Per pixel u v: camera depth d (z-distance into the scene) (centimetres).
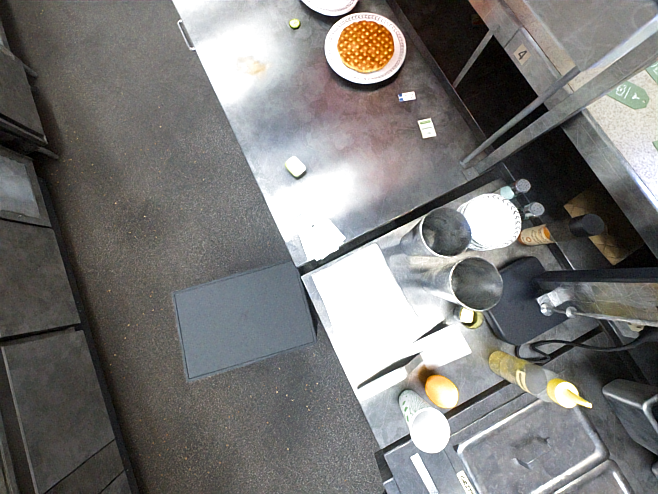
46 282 122.7
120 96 172.1
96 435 113.2
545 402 55.6
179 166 162.4
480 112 69.6
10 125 130.1
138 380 139.7
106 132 167.3
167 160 163.2
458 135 68.4
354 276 60.7
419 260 62.4
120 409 137.1
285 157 67.7
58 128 168.2
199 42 74.6
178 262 151.2
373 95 70.8
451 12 75.6
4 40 159.2
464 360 58.2
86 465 104.8
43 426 97.4
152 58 177.3
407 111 69.8
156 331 144.3
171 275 149.9
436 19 75.2
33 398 98.4
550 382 43.7
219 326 103.9
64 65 177.0
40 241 129.0
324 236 61.6
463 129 68.7
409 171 66.7
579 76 47.4
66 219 156.8
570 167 66.4
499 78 71.4
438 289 50.4
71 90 173.3
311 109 70.2
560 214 64.2
